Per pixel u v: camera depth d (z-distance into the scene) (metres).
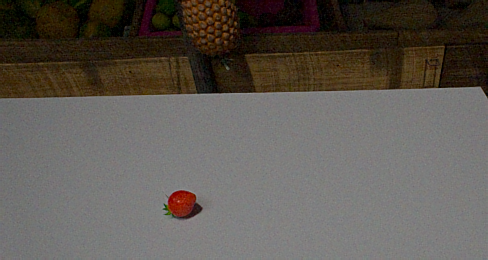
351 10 1.460
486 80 1.372
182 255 0.537
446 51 1.294
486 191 0.632
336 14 1.299
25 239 0.555
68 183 0.635
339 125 0.757
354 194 0.623
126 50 1.213
